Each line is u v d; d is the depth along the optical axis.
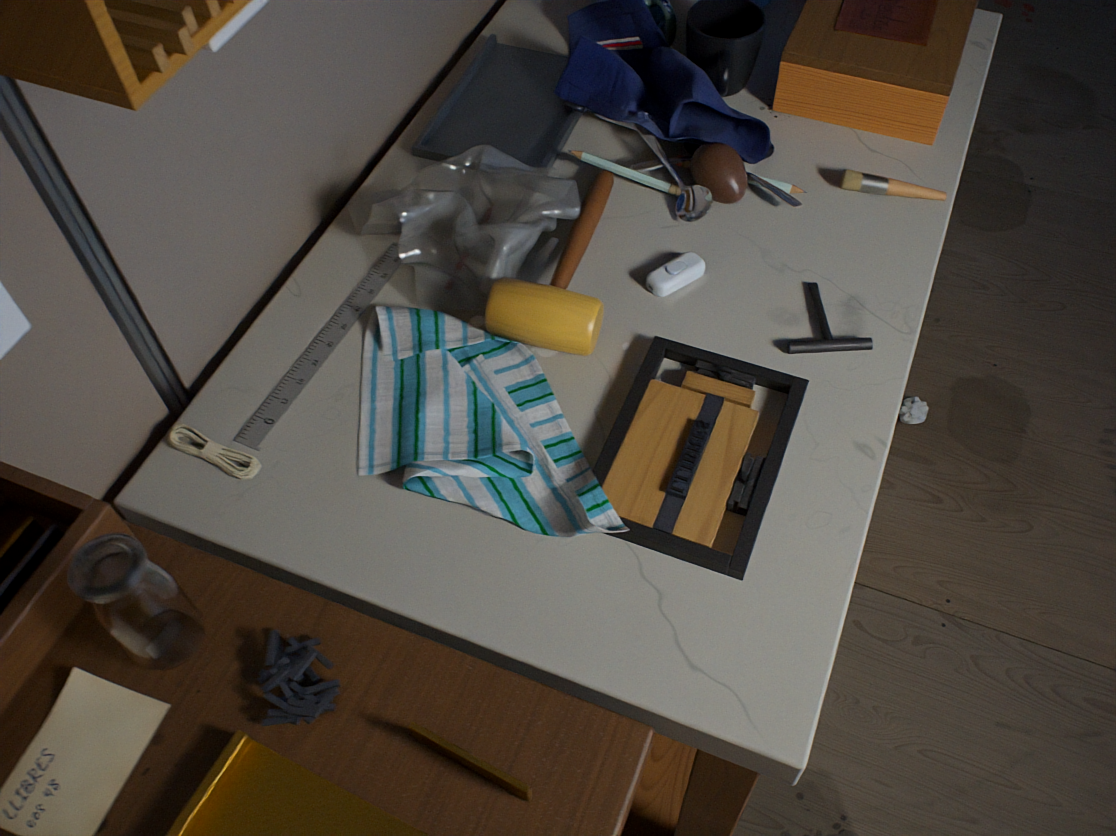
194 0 0.642
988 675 1.677
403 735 0.657
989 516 1.859
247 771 0.644
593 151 1.193
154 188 0.873
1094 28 2.780
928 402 2.020
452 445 0.931
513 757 0.647
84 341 0.848
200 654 0.695
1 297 0.741
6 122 0.711
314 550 0.878
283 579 0.892
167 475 0.929
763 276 1.063
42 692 0.681
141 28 0.620
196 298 0.974
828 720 1.638
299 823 0.624
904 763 1.594
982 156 2.468
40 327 0.798
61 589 0.691
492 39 1.313
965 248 2.279
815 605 0.834
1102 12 2.825
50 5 0.564
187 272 0.950
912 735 1.620
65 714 0.670
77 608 0.713
